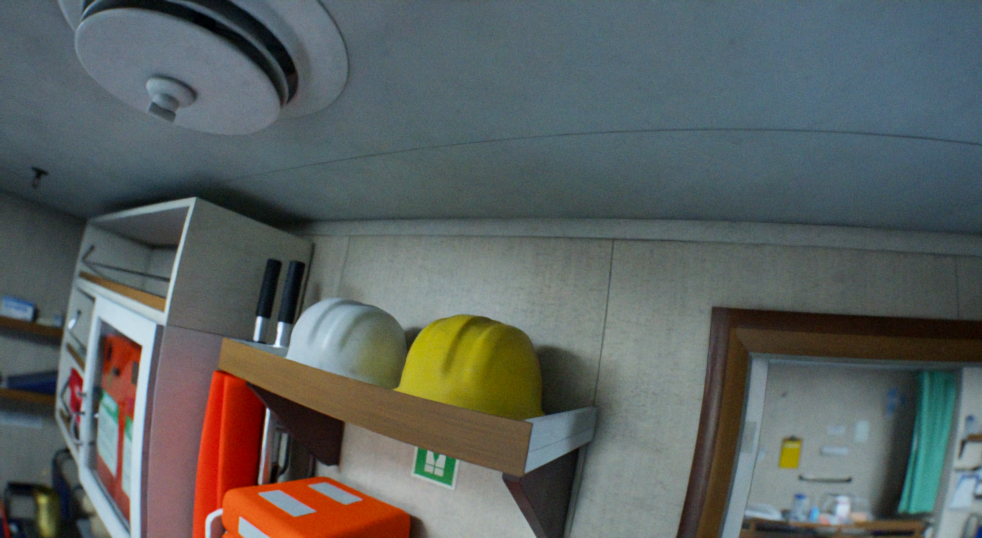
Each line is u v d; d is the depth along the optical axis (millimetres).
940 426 2295
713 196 553
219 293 823
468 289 822
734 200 549
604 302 697
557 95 405
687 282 641
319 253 1045
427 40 350
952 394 2272
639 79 353
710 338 592
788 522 2533
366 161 645
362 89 443
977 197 323
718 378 572
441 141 546
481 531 688
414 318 863
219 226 817
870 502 3028
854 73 253
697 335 615
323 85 424
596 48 326
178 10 406
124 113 531
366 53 377
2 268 1362
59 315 1577
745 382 561
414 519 752
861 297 500
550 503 542
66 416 1203
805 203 500
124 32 257
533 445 411
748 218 597
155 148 677
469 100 441
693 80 334
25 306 1394
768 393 3944
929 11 163
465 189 704
